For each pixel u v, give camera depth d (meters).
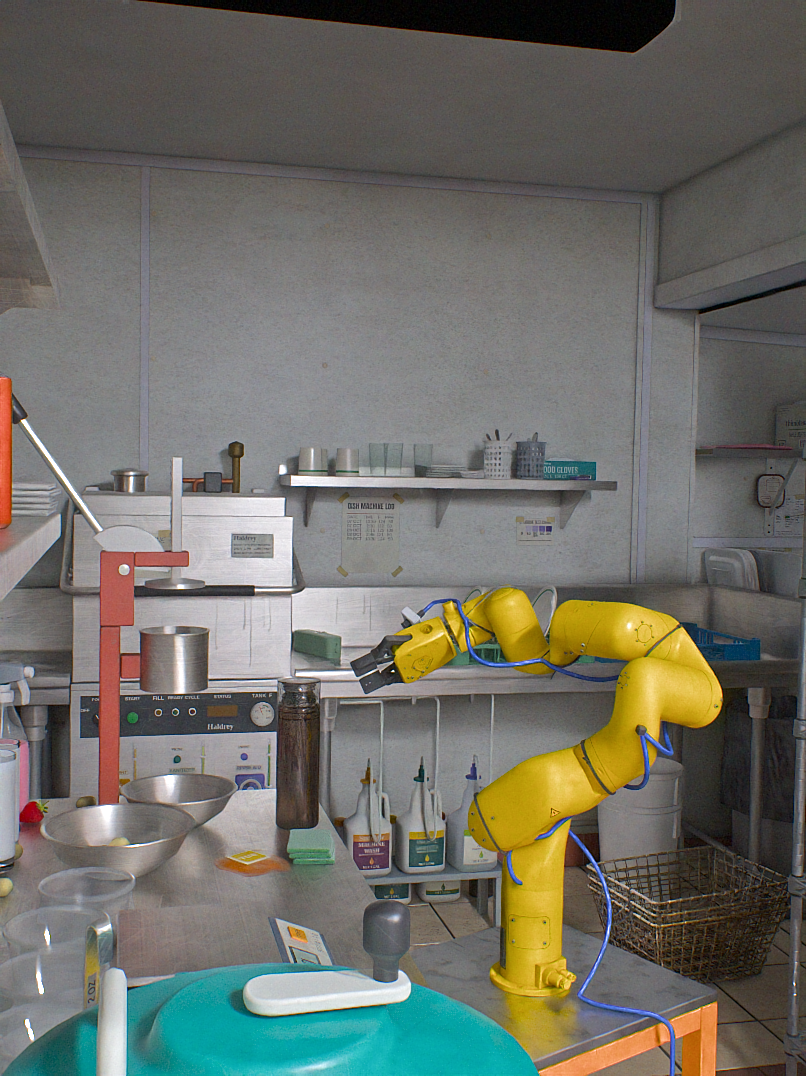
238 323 4.285
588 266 4.571
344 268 4.360
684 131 3.788
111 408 4.201
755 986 3.610
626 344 4.623
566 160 4.154
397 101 3.534
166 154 4.174
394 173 4.373
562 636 1.851
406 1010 0.788
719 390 5.004
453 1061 0.725
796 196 3.691
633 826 4.209
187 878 1.796
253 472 4.325
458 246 4.452
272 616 3.666
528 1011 1.763
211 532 3.611
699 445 4.997
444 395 4.470
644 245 4.611
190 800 2.142
